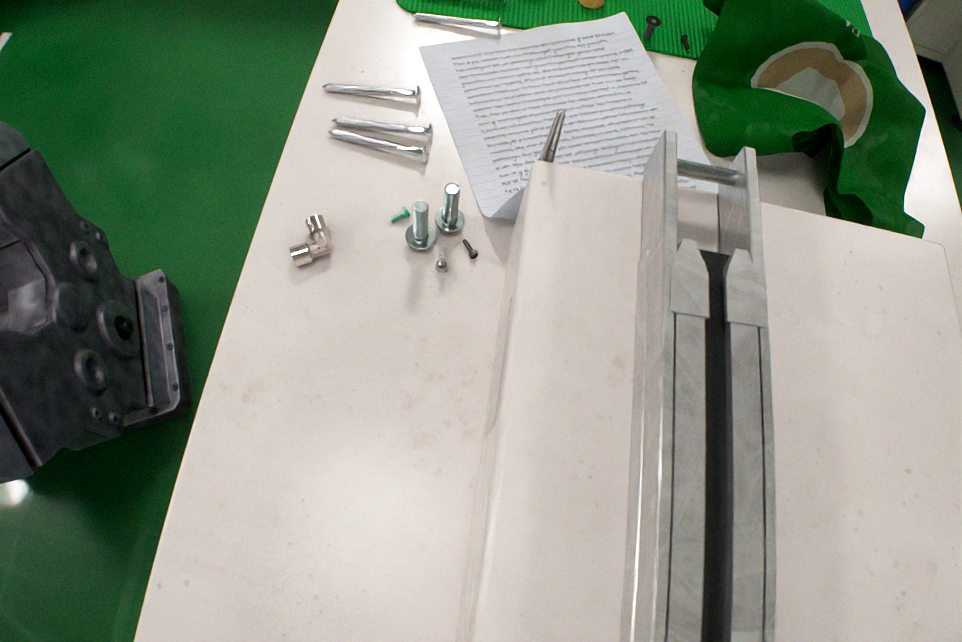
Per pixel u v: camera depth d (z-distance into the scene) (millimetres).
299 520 373
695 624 236
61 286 991
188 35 1804
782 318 338
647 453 277
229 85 1739
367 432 398
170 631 340
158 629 340
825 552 289
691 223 357
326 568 364
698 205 362
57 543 1226
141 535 1254
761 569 247
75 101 1672
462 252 457
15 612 1159
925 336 344
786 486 301
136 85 1712
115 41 1773
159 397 1209
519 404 304
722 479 266
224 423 391
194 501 371
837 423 317
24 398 830
